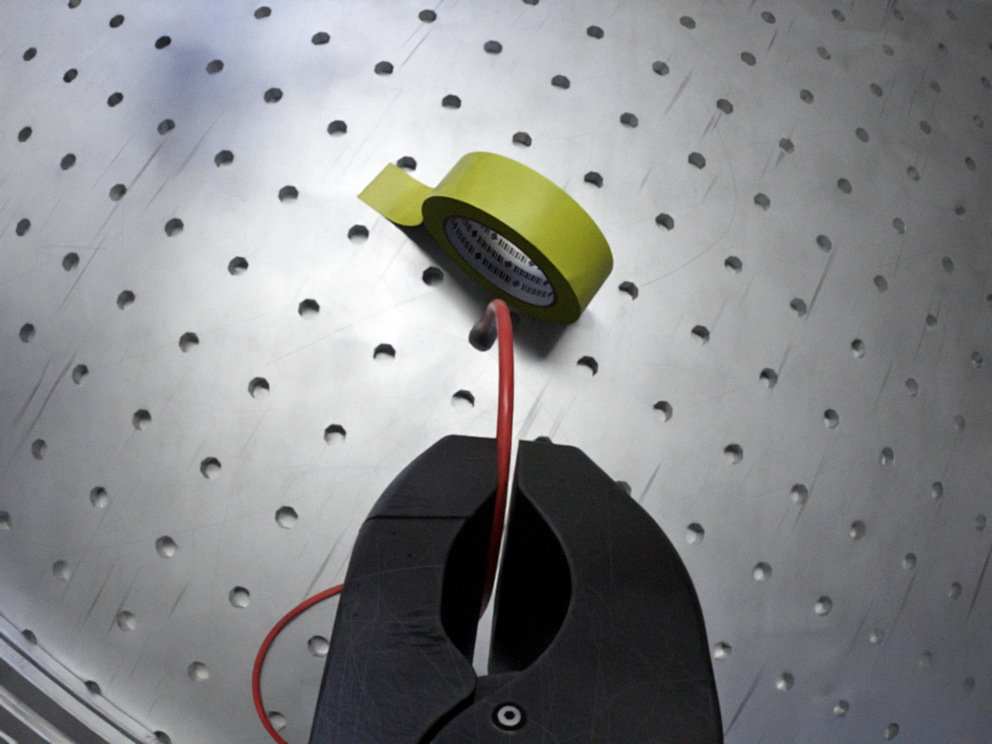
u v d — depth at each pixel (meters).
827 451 0.413
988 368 0.438
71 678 0.336
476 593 0.165
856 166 0.456
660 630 0.116
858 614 0.395
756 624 0.388
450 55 0.440
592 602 0.121
